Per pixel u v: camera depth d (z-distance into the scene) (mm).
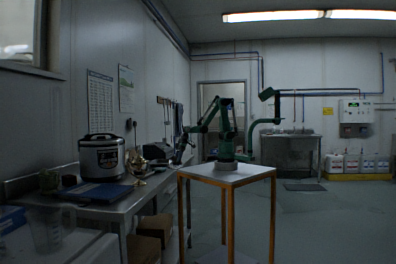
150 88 2770
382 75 4381
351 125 4571
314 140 4281
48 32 1310
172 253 1765
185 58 4708
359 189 3750
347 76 4558
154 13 2668
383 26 3835
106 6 1793
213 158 7142
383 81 4378
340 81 4589
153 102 2866
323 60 4624
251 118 4886
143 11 2551
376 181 4148
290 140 4430
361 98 4533
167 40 3472
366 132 4470
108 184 1127
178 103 3792
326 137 4698
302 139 4317
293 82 4752
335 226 2498
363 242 2099
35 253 618
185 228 2190
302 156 4476
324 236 2297
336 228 2448
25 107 1075
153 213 1238
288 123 4815
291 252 2052
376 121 4503
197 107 5120
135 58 2358
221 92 6991
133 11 2295
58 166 1301
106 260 691
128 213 853
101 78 1743
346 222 2573
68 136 1391
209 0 3186
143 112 2555
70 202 923
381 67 4423
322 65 4633
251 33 4498
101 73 1743
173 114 3463
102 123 1756
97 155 1186
